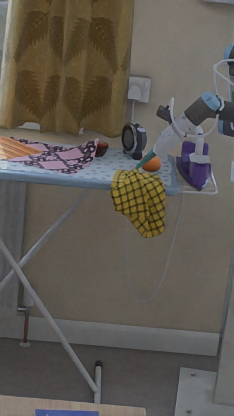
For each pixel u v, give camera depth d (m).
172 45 3.537
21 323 3.913
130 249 3.817
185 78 3.579
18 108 3.549
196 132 3.326
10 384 3.607
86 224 3.780
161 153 3.055
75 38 3.445
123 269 3.847
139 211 3.145
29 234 3.795
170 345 3.948
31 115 3.594
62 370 3.738
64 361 3.804
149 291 3.880
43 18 3.468
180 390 3.664
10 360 3.769
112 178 3.164
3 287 3.490
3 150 3.315
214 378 3.773
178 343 3.945
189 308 3.907
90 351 3.898
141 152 3.373
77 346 3.925
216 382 3.591
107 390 3.636
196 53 3.547
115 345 3.948
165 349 3.954
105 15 3.462
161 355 3.926
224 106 3.076
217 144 3.668
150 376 3.763
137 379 3.732
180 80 3.582
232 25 3.512
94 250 3.818
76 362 3.526
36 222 3.777
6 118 3.522
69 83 3.502
